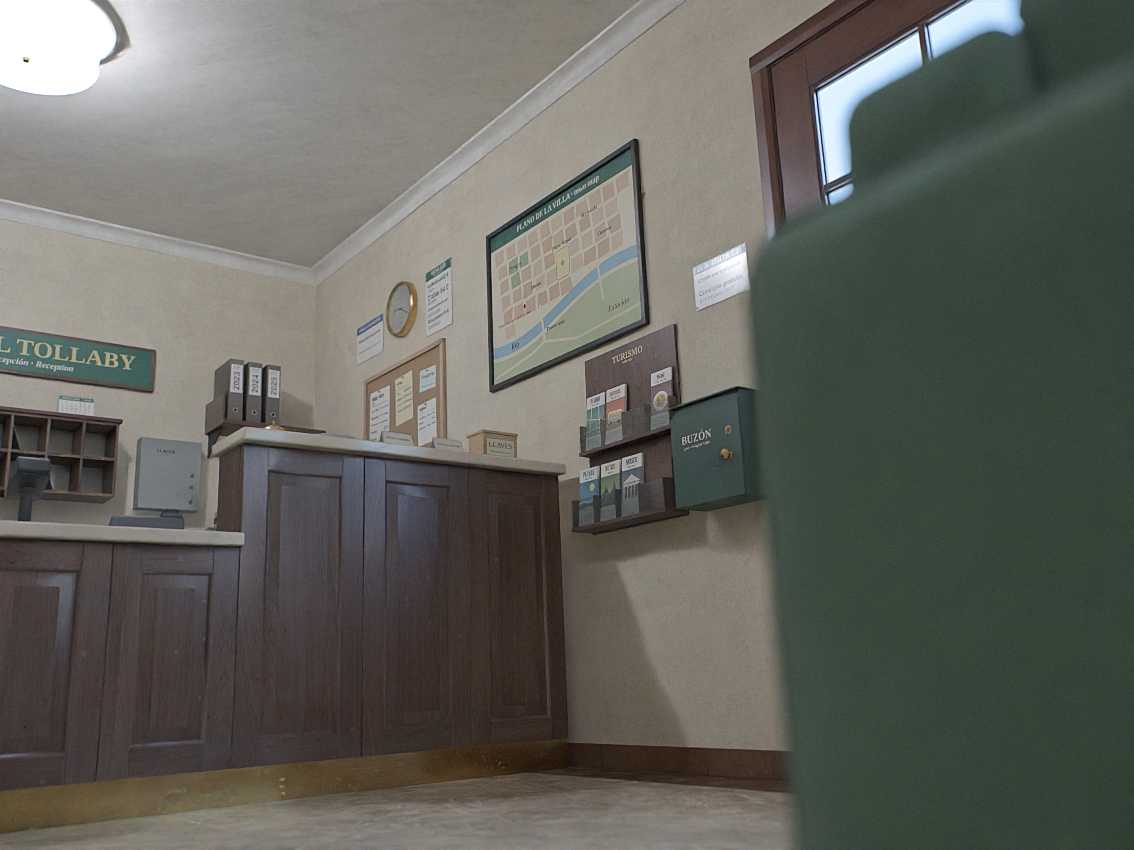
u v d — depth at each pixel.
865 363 0.577
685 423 3.167
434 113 4.394
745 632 3.047
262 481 3.094
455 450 3.597
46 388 4.990
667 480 3.272
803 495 0.603
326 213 5.273
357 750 3.091
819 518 0.591
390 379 5.079
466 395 4.502
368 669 3.169
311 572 3.127
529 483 3.712
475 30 3.851
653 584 3.392
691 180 3.480
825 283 0.608
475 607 3.455
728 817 2.192
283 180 4.917
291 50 3.929
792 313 0.628
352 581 3.201
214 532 2.933
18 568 2.648
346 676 3.121
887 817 0.531
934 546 0.528
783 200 3.135
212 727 2.850
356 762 3.093
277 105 4.290
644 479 3.394
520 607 3.569
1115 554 0.457
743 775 2.981
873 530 0.559
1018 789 0.480
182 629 2.860
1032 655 0.481
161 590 2.848
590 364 3.786
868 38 2.946
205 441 5.406
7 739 2.552
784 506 0.616
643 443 3.495
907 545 0.541
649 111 3.708
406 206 5.153
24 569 2.656
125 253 5.372
